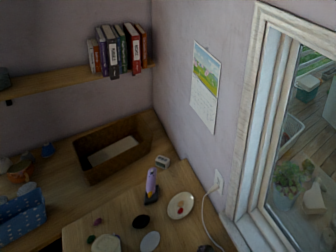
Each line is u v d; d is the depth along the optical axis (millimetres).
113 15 1434
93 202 1165
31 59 1219
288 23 620
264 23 699
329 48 533
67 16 1268
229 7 848
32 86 1154
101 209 1061
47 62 1273
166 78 1514
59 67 1322
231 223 1012
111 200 1104
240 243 949
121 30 1383
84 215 1107
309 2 573
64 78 1255
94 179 1225
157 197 1132
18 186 1169
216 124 1039
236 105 890
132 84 1684
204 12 1001
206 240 1025
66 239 940
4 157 1206
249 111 813
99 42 1268
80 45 1360
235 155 910
